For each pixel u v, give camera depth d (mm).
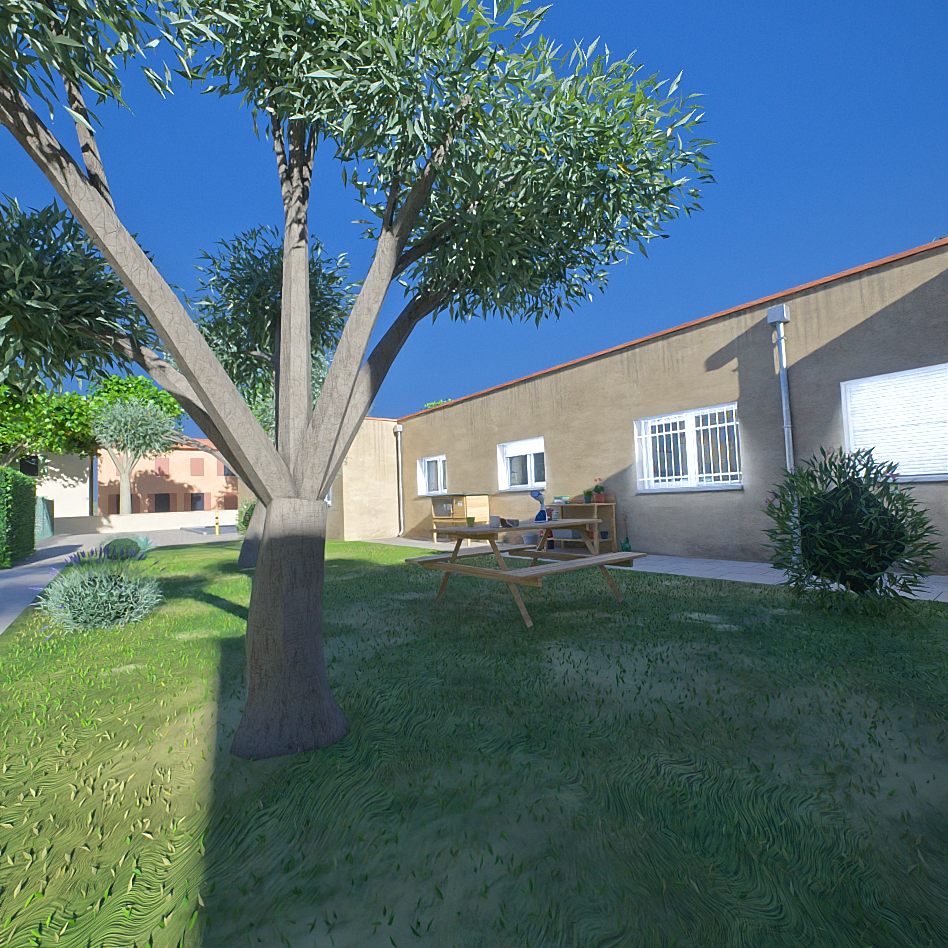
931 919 1007
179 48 1545
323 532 2085
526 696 2303
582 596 4532
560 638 3223
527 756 1765
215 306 3230
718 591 4483
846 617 3403
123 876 1240
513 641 3201
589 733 1916
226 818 1458
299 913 1111
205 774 1721
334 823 1430
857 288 5250
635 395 7522
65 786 1666
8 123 1236
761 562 6057
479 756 1779
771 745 1758
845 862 1173
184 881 1218
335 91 1721
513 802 1498
